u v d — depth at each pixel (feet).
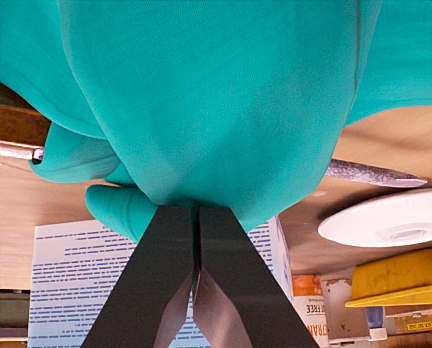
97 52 0.271
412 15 0.390
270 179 0.404
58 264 0.960
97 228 0.971
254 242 0.892
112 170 0.505
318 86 0.350
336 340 2.014
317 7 0.298
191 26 0.258
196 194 0.419
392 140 0.688
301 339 0.325
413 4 0.378
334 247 1.405
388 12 0.390
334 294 2.092
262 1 0.268
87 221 0.981
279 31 0.290
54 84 0.399
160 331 0.335
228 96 0.315
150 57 0.268
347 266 1.768
